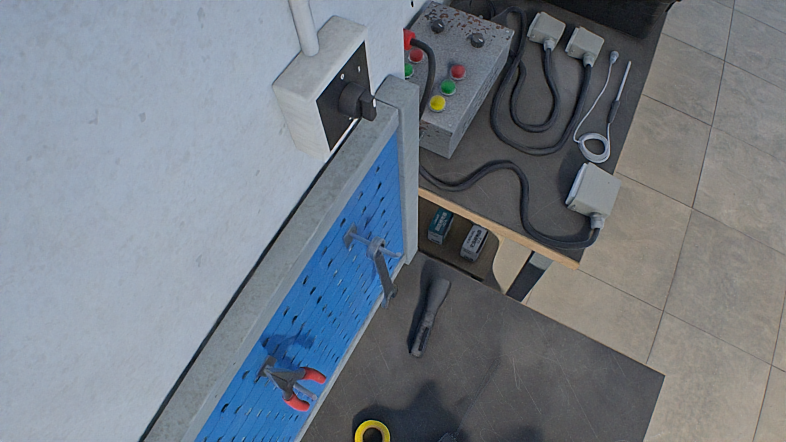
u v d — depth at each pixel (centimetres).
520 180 103.1
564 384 84.4
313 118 34.9
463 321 90.3
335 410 83.8
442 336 89.1
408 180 65.4
